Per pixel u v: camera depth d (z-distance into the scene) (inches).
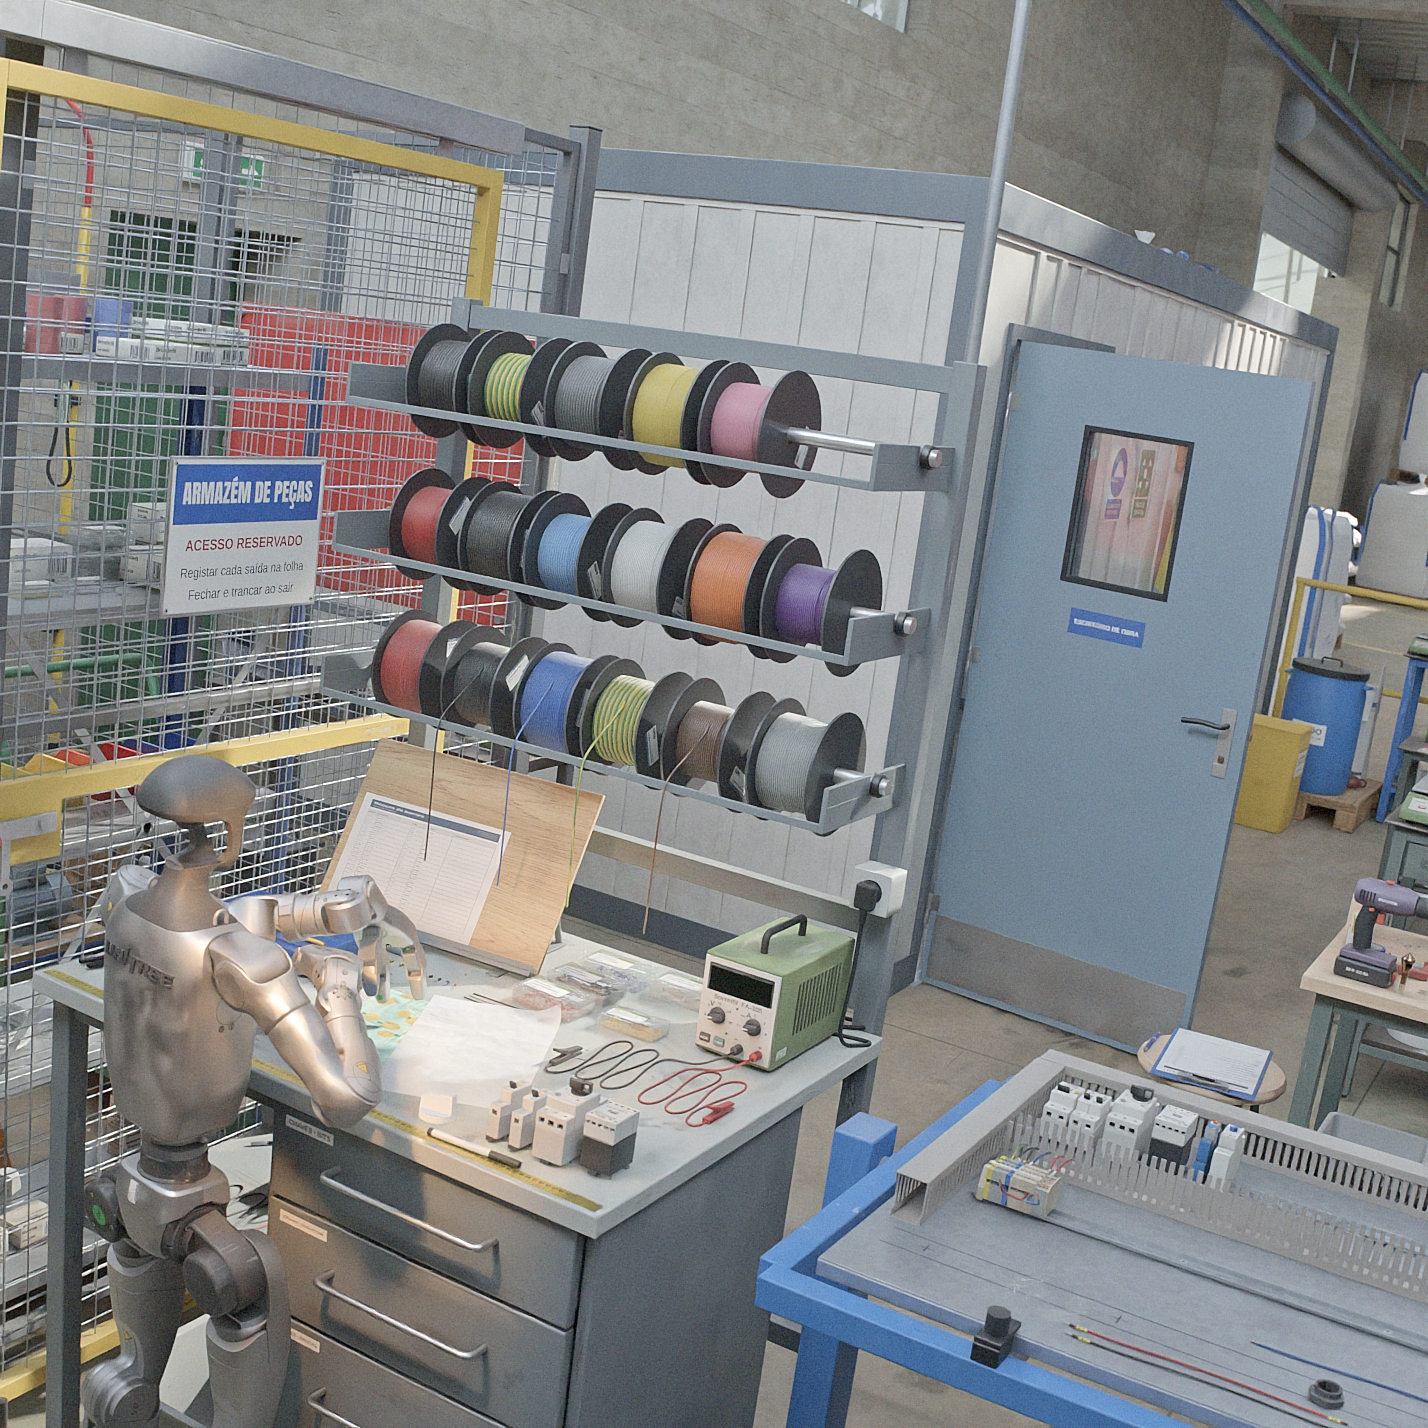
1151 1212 87.46
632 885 225.19
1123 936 205.83
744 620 100.92
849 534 203.97
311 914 94.03
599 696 108.09
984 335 197.94
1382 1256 85.51
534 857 112.83
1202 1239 85.18
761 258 205.00
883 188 195.25
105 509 104.27
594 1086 95.97
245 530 114.58
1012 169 433.94
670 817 220.47
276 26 219.34
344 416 159.20
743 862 216.60
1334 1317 78.34
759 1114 95.30
